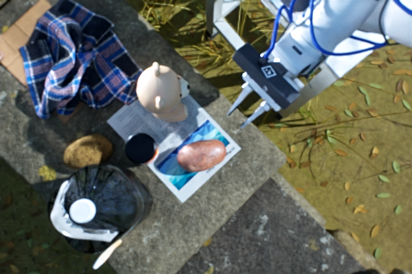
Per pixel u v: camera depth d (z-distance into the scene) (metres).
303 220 1.064
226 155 1.003
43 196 0.997
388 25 0.688
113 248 0.929
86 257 1.687
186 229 0.988
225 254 1.057
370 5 0.746
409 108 1.738
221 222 0.991
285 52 0.758
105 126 1.010
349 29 0.766
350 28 0.765
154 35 1.030
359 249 1.083
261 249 1.058
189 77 1.021
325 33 0.770
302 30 0.784
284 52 0.758
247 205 1.067
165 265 0.981
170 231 0.988
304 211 1.066
